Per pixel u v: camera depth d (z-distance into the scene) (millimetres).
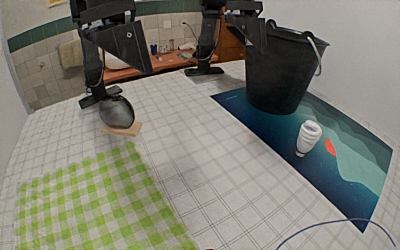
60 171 350
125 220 278
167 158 414
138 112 573
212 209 308
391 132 427
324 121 536
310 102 643
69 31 1264
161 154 424
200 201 323
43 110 586
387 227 193
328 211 275
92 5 181
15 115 446
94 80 563
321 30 613
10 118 406
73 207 280
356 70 527
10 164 332
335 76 628
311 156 408
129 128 484
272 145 448
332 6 516
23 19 925
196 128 508
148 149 437
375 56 429
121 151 425
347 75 572
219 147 446
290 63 431
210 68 838
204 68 798
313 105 624
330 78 655
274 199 318
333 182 332
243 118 549
